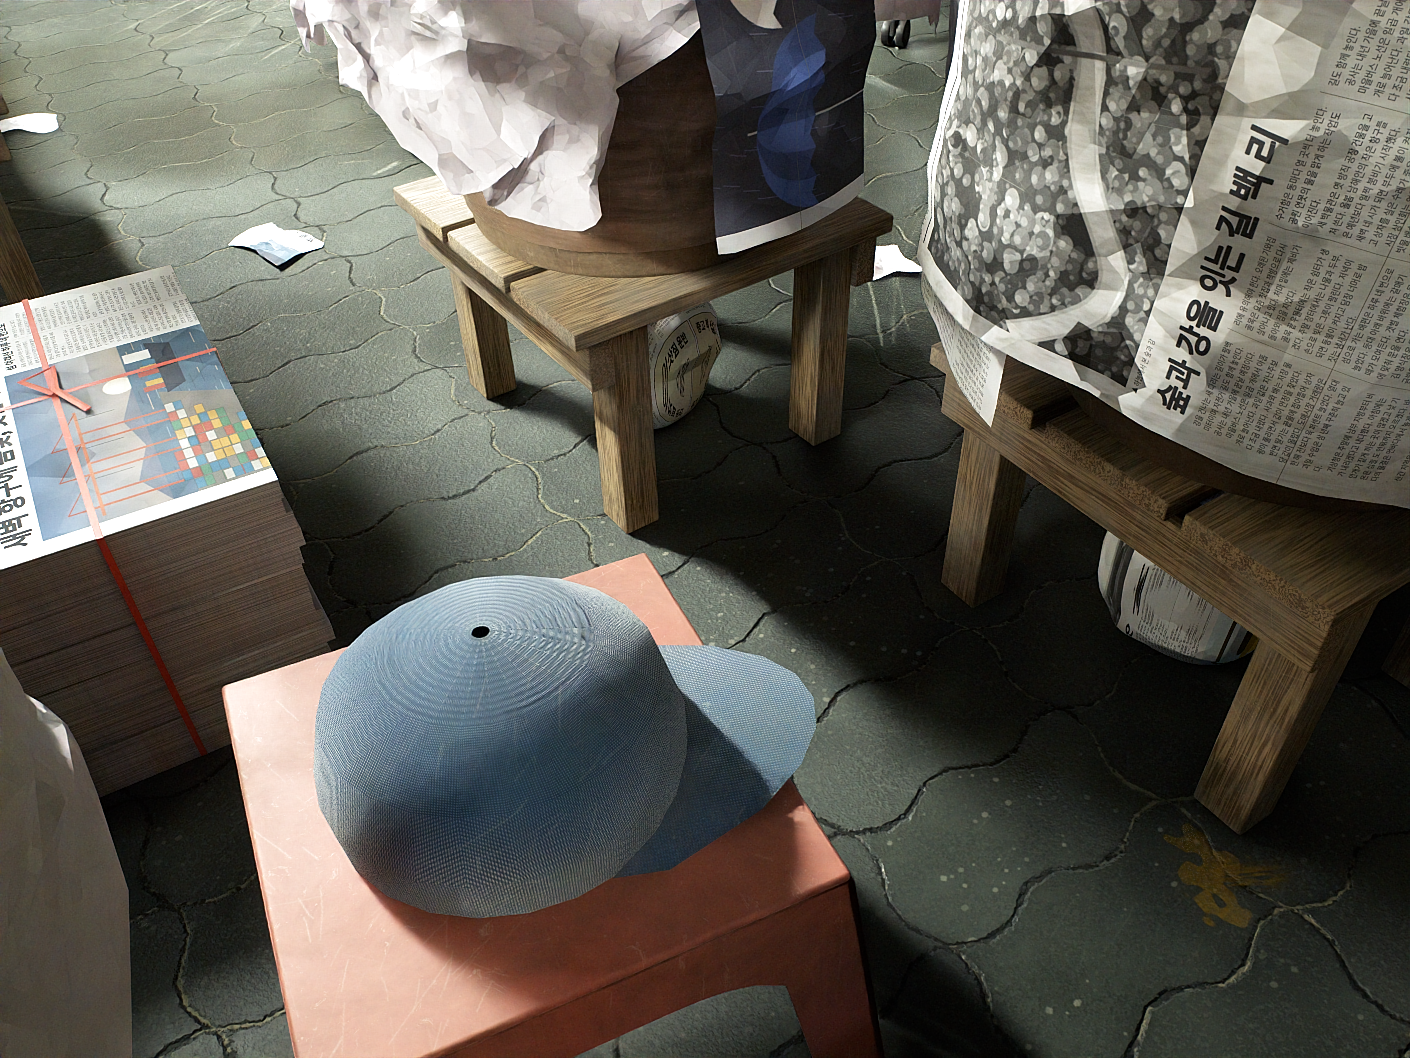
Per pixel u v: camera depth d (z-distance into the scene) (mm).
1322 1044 767
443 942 559
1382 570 713
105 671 871
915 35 2237
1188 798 914
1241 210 556
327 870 590
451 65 808
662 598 733
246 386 1373
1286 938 824
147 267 1596
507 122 823
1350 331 565
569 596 593
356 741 547
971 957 817
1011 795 919
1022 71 611
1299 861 870
